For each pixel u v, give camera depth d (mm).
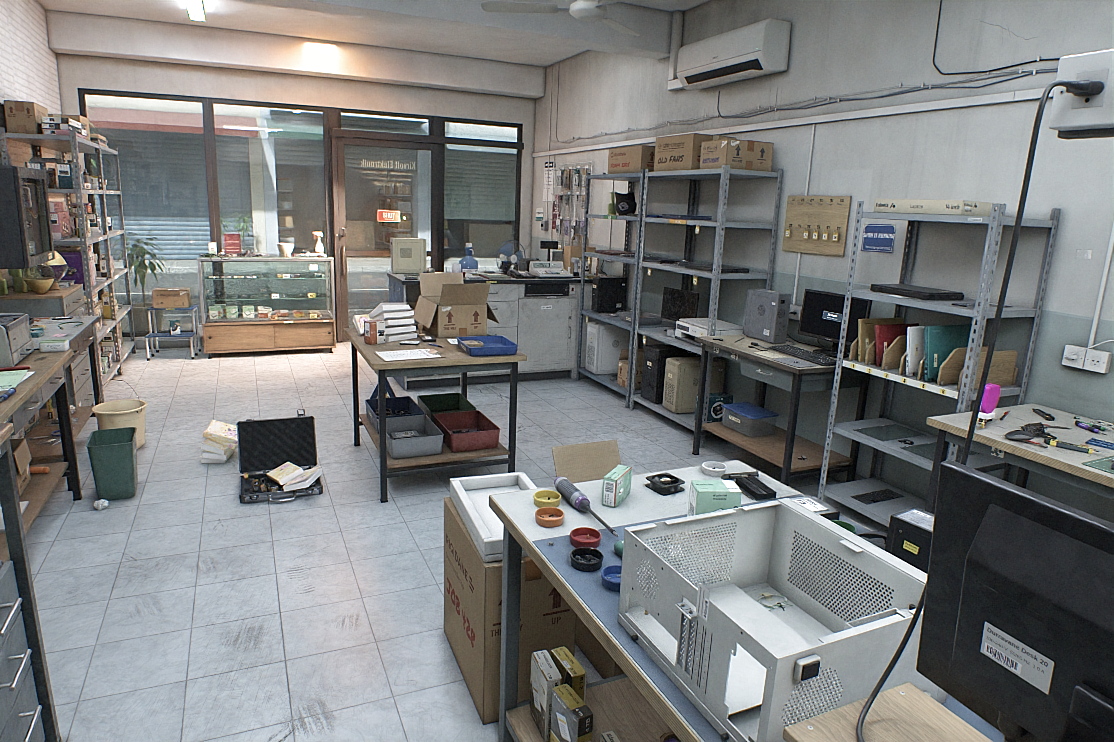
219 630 2417
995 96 3039
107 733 1917
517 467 4073
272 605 2585
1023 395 3015
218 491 3561
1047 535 626
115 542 2987
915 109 3414
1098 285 2728
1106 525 583
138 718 1982
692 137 4494
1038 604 617
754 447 3979
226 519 3257
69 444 3306
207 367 6107
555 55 6870
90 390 4712
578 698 1653
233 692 2114
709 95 4940
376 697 2127
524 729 1794
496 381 5990
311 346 6773
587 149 6659
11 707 1592
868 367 3302
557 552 1483
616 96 6138
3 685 1507
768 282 4459
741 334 4549
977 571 673
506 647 1818
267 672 2214
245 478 3616
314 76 6802
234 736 1938
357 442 4310
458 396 4472
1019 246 3011
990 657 671
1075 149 2771
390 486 3724
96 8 5550
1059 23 2787
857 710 849
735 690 1039
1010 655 650
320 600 2633
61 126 4517
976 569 674
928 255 3429
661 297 5678
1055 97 812
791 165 4251
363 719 2032
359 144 7055
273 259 6447
